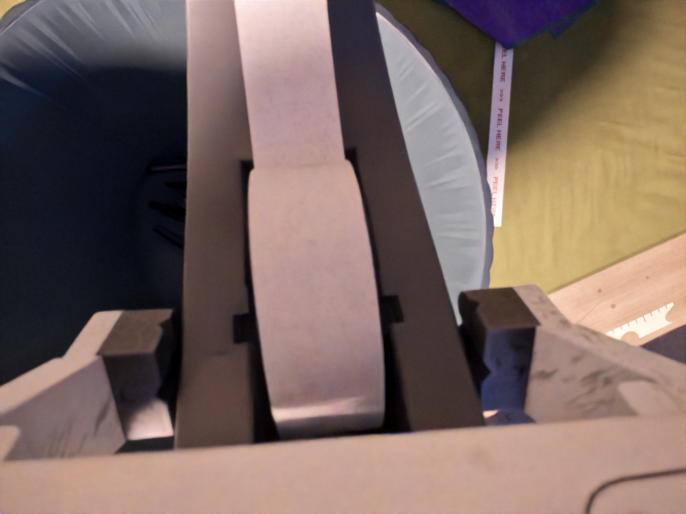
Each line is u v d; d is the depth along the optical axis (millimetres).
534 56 560
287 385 84
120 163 416
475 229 255
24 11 215
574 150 573
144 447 276
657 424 54
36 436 75
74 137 326
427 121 275
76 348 86
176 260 522
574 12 557
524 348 89
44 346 287
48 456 77
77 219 368
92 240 395
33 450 75
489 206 244
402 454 51
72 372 79
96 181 387
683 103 584
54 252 333
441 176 289
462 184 263
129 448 269
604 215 582
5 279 275
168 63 333
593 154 576
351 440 54
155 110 397
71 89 288
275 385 84
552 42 561
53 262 330
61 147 317
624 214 585
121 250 455
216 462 51
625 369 74
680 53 579
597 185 579
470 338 101
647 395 68
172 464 51
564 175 573
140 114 384
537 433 53
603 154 577
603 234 583
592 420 55
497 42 553
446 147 268
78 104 305
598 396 80
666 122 583
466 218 265
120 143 394
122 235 461
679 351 1601
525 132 565
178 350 102
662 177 587
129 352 84
